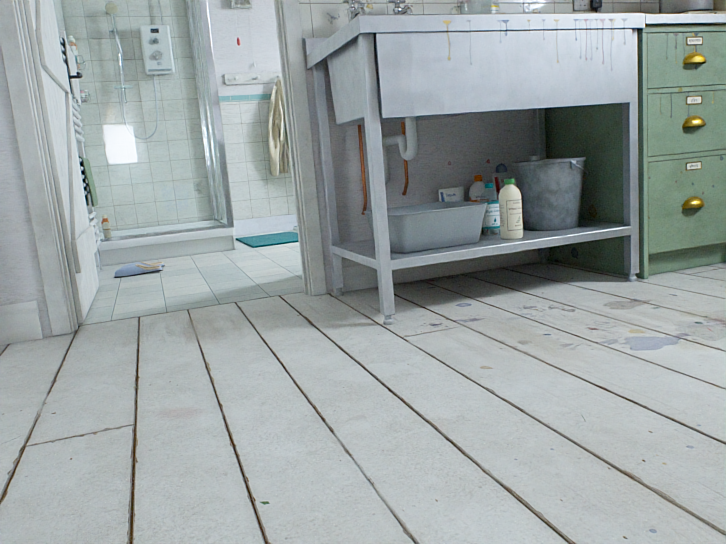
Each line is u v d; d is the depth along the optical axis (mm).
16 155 2033
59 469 1119
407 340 1728
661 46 2098
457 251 1945
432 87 1825
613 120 2245
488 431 1121
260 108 4900
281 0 2244
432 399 1291
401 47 1777
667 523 810
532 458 1010
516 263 2704
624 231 2150
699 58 2126
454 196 2425
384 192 1837
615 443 1036
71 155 2529
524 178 2219
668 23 2081
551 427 1117
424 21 1783
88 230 2742
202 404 1376
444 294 2255
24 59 2004
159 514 938
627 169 2135
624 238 2194
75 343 2011
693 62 2125
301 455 1091
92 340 2031
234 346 1815
